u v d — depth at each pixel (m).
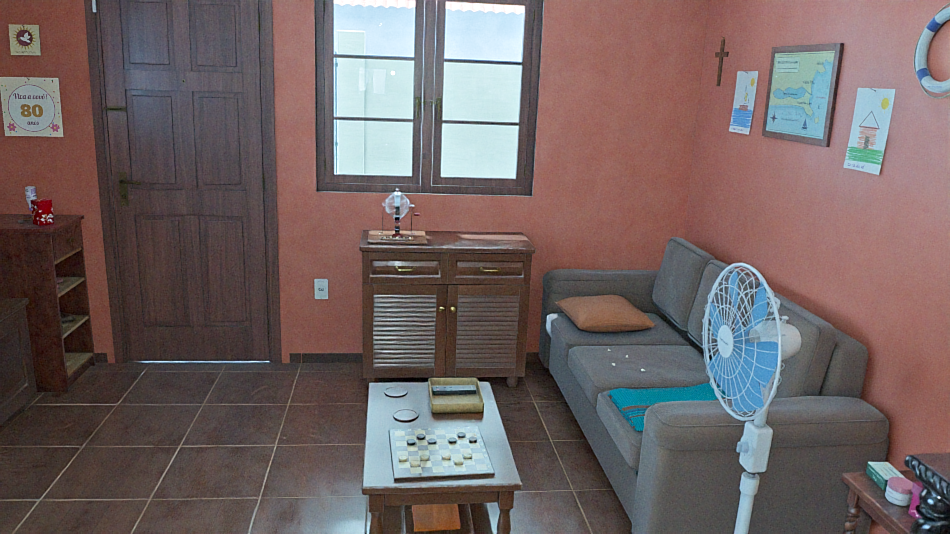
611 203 4.099
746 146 3.456
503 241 3.803
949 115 2.163
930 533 1.352
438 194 3.977
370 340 3.718
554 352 3.860
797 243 3.010
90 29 3.539
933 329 2.227
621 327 3.520
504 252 3.665
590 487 2.980
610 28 3.842
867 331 2.550
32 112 3.616
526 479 3.023
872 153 2.526
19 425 3.257
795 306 2.669
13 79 3.565
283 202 3.888
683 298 3.510
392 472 2.252
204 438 3.237
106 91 3.635
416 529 2.401
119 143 3.709
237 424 3.382
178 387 3.743
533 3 3.793
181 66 3.648
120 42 3.582
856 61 2.616
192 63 3.660
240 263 3.952
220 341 4.050
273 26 3.648
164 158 3.760
